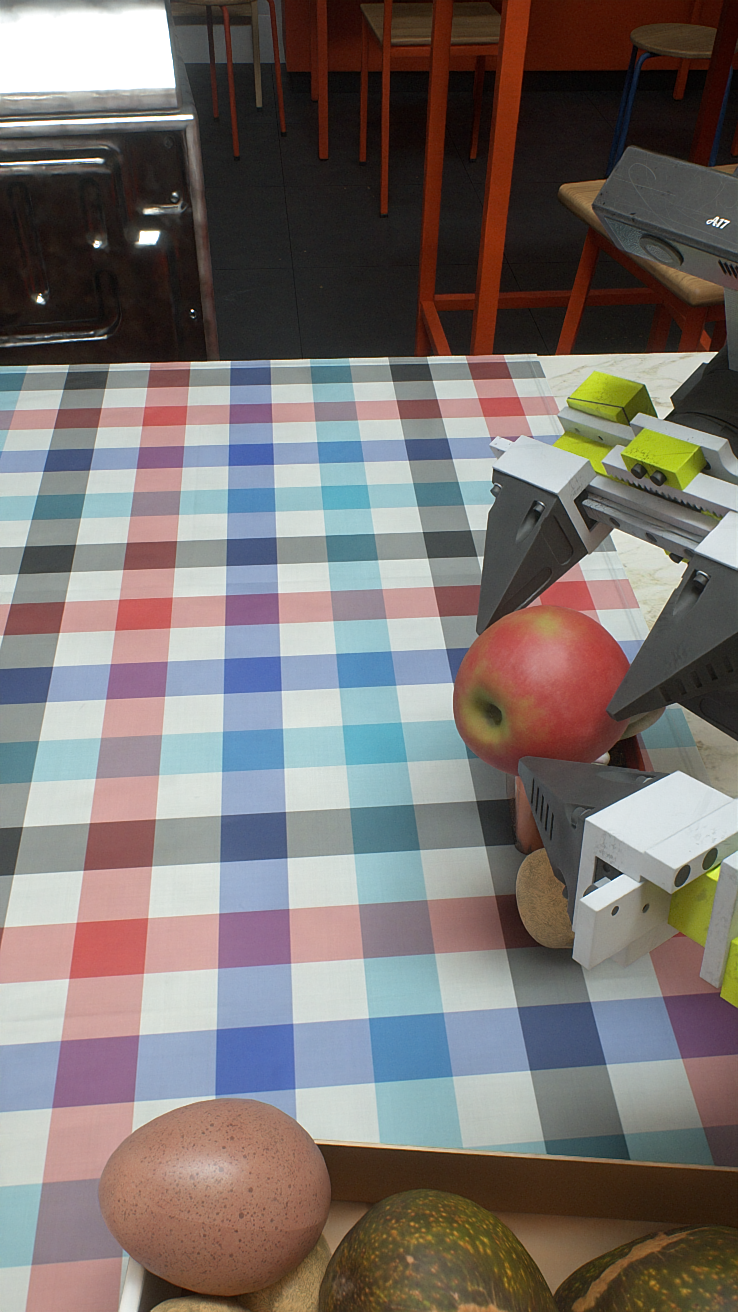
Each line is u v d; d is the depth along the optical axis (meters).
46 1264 0.406
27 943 0.505
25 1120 0.445
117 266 1.158
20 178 1.076
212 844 0.549
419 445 0.829
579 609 0.691
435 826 0.561
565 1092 0.459
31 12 1.021
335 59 3.870
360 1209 0.419
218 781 0.580
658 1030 0.481
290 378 0.900
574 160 3.506
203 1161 0.330
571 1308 0.362
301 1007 0.485
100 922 0.514
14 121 1.035
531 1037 0.477
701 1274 0.336
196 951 0.504
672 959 0.507
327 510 0.764
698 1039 0.478
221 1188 0.326
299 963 0.501
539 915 0.488
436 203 1.960
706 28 3.035
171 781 0.579
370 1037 0.475
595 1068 0.467
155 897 0.525
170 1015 0.480
